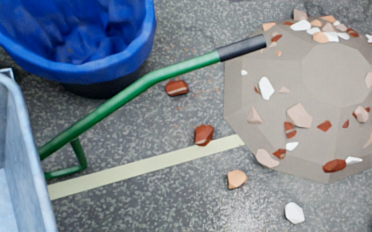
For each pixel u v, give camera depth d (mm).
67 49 1258
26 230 750
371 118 1440
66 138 855
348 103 1366
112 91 1199
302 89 1328
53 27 1166
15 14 994
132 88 818
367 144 1457
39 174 626
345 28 1601
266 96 1338
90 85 1089
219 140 1347
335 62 1404
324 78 1364
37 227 674
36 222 675
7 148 779
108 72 981
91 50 1270
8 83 652
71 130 849
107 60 958
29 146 632
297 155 1364
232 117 1367
